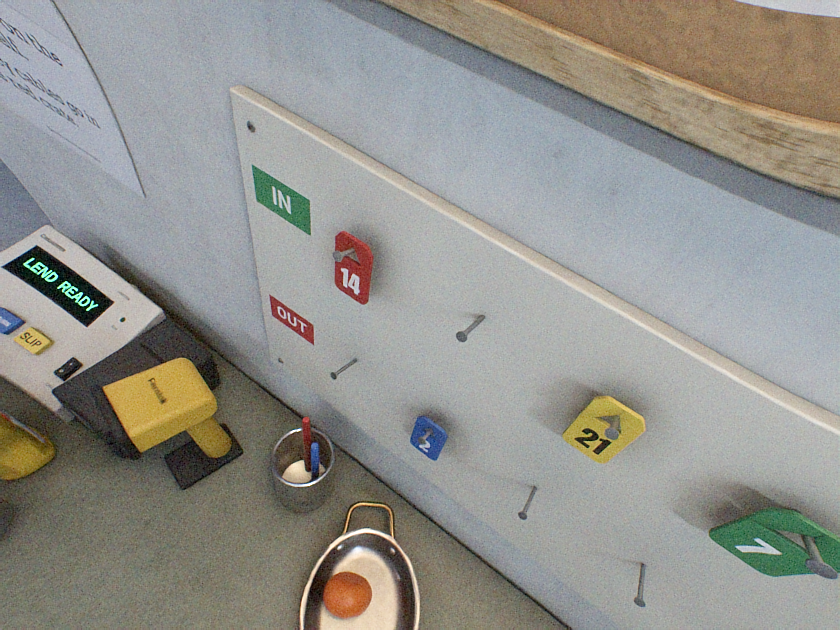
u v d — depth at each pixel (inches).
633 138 8.09
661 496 12.31
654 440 11.27
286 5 10.61
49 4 15.86
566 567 17.74
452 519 22.70
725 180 7.67
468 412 15.29
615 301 9.89
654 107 7.08
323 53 10.79
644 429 10.35
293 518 22.81
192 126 15.62
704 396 9.73
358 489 24.24
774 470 9.85
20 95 21.36
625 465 12.40
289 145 12.58
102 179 22.70
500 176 10.02
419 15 8.32
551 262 10.34
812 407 8.94
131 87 16.34
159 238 23.04
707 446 10.46
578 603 20.16
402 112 10.50
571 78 7.50
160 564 20.72
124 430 16.89
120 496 22.13
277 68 11.89
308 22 10.53
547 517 16.34
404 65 9.78
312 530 22.62
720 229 8.15
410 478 22.73
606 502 13.85
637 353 10.06
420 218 11.37
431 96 9.85
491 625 21.42
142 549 20.97
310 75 11.40
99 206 25.15
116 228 25.72
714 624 14.34
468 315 12.46
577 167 8.95
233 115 13.22
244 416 25.67
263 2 10.94
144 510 21.91
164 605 19.91
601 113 8.15
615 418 10.51
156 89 15.55
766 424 9.31
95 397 17.42
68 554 20.63
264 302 19.26
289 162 13.00
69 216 29.03
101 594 19.95
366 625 20.55
